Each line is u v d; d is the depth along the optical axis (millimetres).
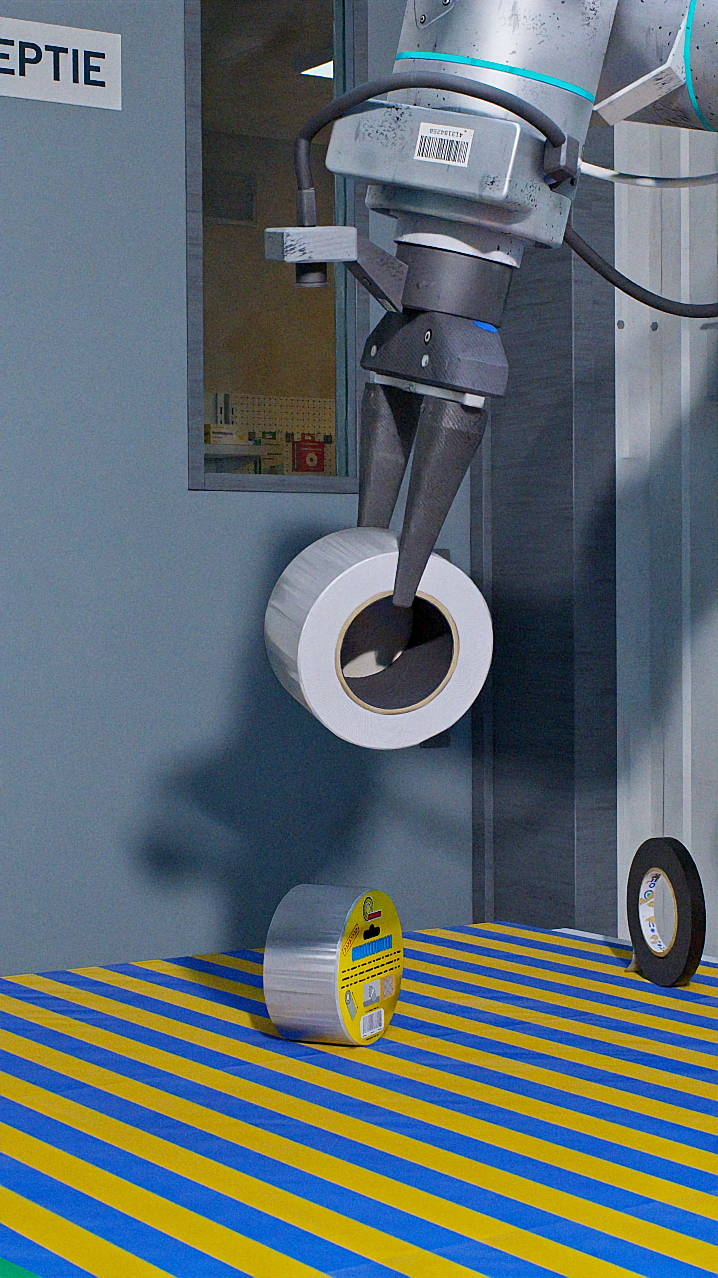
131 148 2333
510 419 2533
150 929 2358
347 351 2507
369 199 1058
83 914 2314
